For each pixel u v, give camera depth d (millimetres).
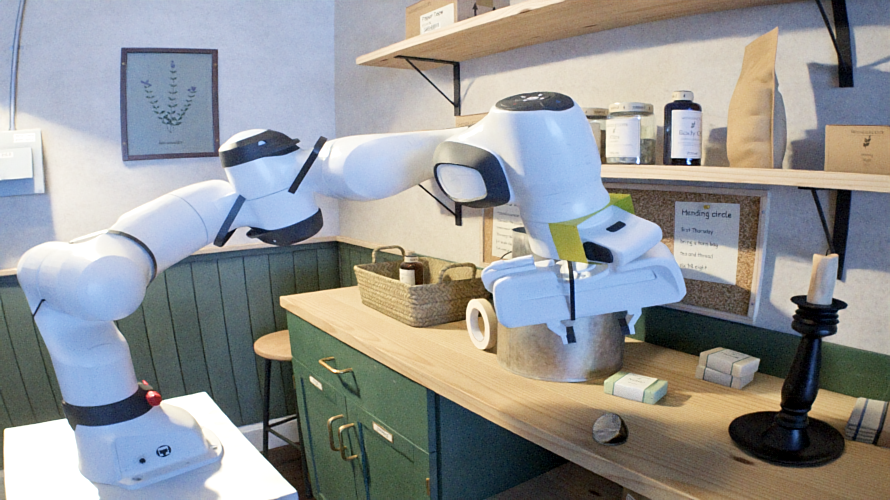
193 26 1694
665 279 547
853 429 615
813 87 751
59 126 1515
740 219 892
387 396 1103
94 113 1574
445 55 1344
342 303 1443
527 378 918
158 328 1826
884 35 630
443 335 1164
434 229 1657
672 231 1008
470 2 1131
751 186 876
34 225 1528
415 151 710
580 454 674
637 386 810
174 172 1775
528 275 567
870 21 641
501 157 501
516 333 919
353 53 1899
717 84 887
